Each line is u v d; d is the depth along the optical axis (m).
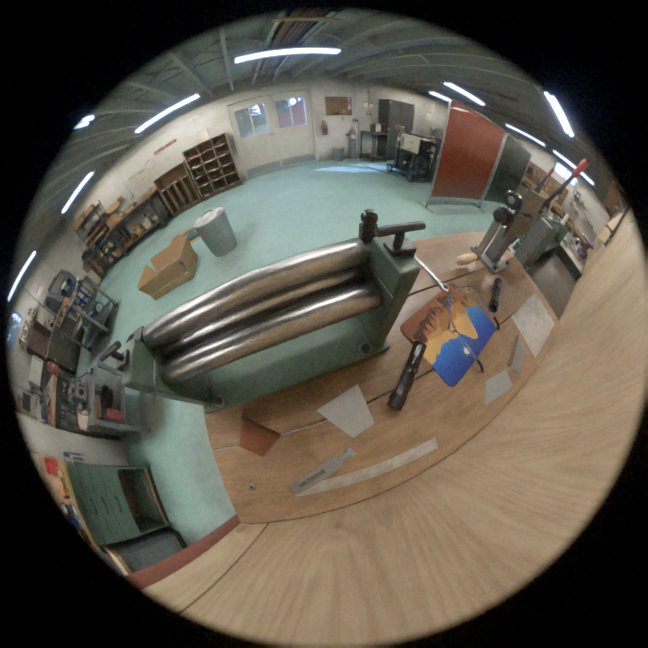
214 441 0.272
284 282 0.197
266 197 2.413
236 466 0.252
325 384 0.318
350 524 0.162
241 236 1.927
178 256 1.731
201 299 0.181
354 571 0.067
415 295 0.390
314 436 0.278
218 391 0.304
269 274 0.190
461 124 0.866
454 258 0.444
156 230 2.698
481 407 0.270
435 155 2.088
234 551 0.104
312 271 0.200
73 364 1.129
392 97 1.849
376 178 2.601
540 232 0.339
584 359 0.107
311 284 0.229
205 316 0.186
